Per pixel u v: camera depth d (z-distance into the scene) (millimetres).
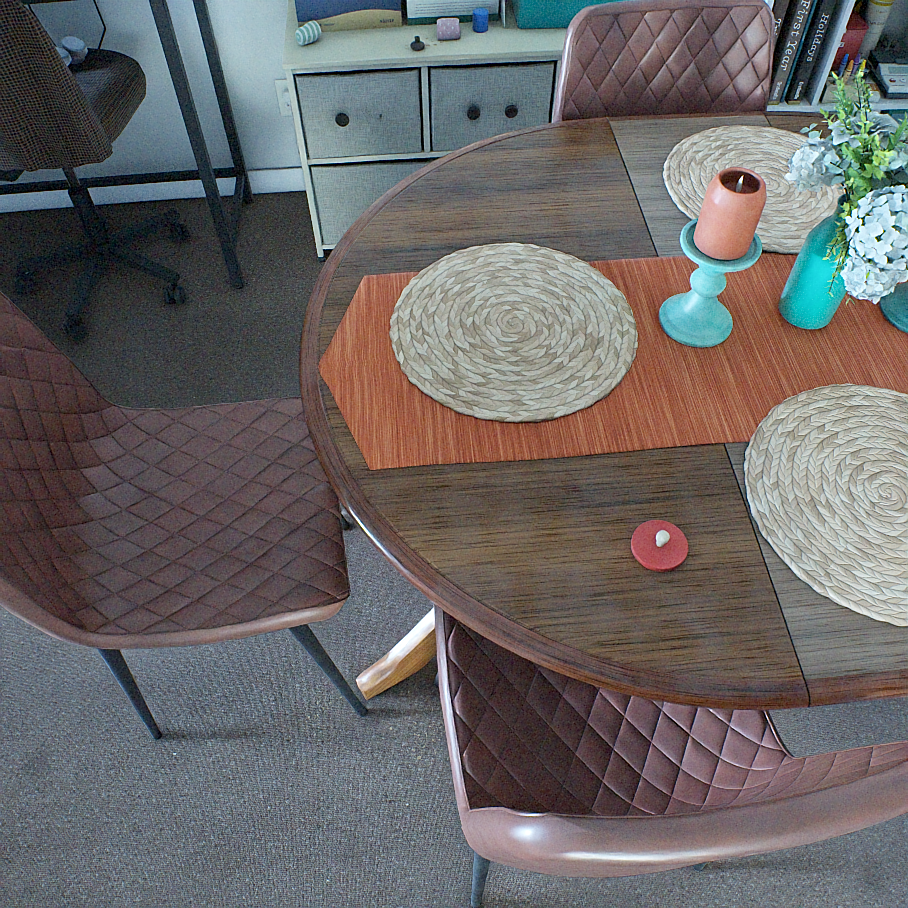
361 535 1819
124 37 2119
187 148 2411
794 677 848
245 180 2449
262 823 1463
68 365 1274
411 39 1916
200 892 1394
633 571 923
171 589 1227
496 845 706
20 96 1550
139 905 1381
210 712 1584
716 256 1011
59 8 2039
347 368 1106
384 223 1290
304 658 1650
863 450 1011
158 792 1494
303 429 1393
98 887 1398
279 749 1542
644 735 1103
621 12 1398
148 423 1392
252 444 1385
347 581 1245
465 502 980
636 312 1167
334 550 1266
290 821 1465
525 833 629
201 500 1337
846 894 1381
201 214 2497
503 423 1049
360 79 1911
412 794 1492
